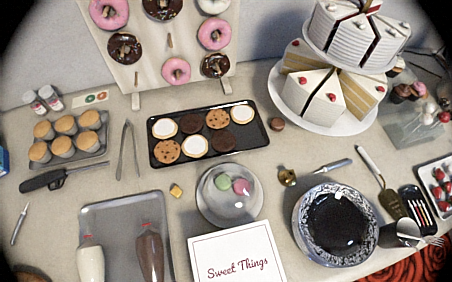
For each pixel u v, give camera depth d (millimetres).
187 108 670
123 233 489
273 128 621
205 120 646
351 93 534
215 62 624
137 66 600
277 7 628
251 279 368
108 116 634
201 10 504
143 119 647
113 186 545
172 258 459
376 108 575
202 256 384
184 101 683
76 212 510
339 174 573
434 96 735
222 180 528
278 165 583
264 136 619
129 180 554
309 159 593
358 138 630
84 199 526
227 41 559
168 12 456
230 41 603
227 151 592
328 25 383
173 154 579
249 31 685
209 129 631
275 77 619
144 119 647
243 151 601
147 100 683
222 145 596
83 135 556
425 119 508
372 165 565
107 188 542
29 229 482
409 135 641
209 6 464
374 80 518
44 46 540
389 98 683
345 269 461
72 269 447
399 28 366
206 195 529
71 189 538
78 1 404
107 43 492
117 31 494
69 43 561
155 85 679
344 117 555
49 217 500
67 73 643
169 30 530
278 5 622
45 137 578
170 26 521
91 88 708
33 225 488
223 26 525
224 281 365
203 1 454
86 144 547
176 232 496
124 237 485
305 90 482
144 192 540
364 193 548
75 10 488
